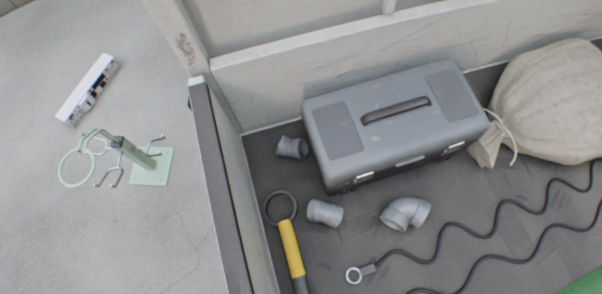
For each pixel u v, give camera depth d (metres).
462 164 0.858
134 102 1.689
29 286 1.346
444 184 0.839
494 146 0.794
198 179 1.531
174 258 1.401
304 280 0.733
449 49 0.831
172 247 1.419
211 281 1.366
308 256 0.780
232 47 0.696
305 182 0.846
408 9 0.679
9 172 1.554
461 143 0.722
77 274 1.372
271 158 0.871
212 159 0.559
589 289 0.730
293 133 0.897
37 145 1.608
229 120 0.802
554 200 0.818
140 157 1.415
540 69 0.812
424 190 0.834
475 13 0.717
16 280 1.353
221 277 1.372
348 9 0.697
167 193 1.508
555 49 0.847
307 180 0.848
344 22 0.732
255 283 0.540
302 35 0.657
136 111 1.669
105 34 1.869
